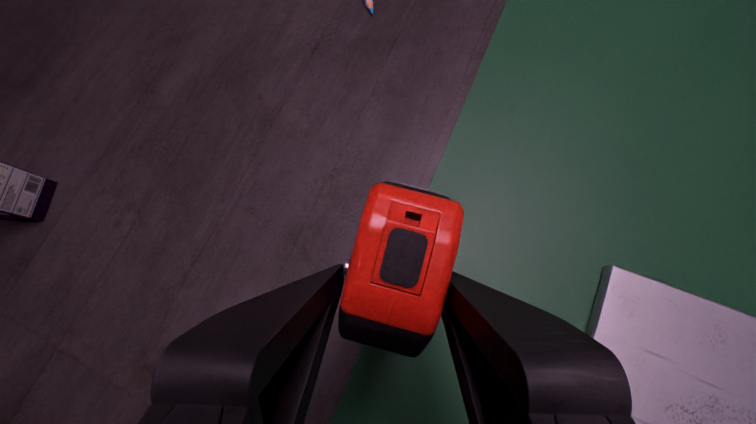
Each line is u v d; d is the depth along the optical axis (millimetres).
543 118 276
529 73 289
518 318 86
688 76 271
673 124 261
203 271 273
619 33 290
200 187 295
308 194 281
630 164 256
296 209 278
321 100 306
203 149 307
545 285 239
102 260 287
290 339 87
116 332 267
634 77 276
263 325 81
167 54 345
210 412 66
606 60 284
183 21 356
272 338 75
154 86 335
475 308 94
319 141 294
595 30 293
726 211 238
